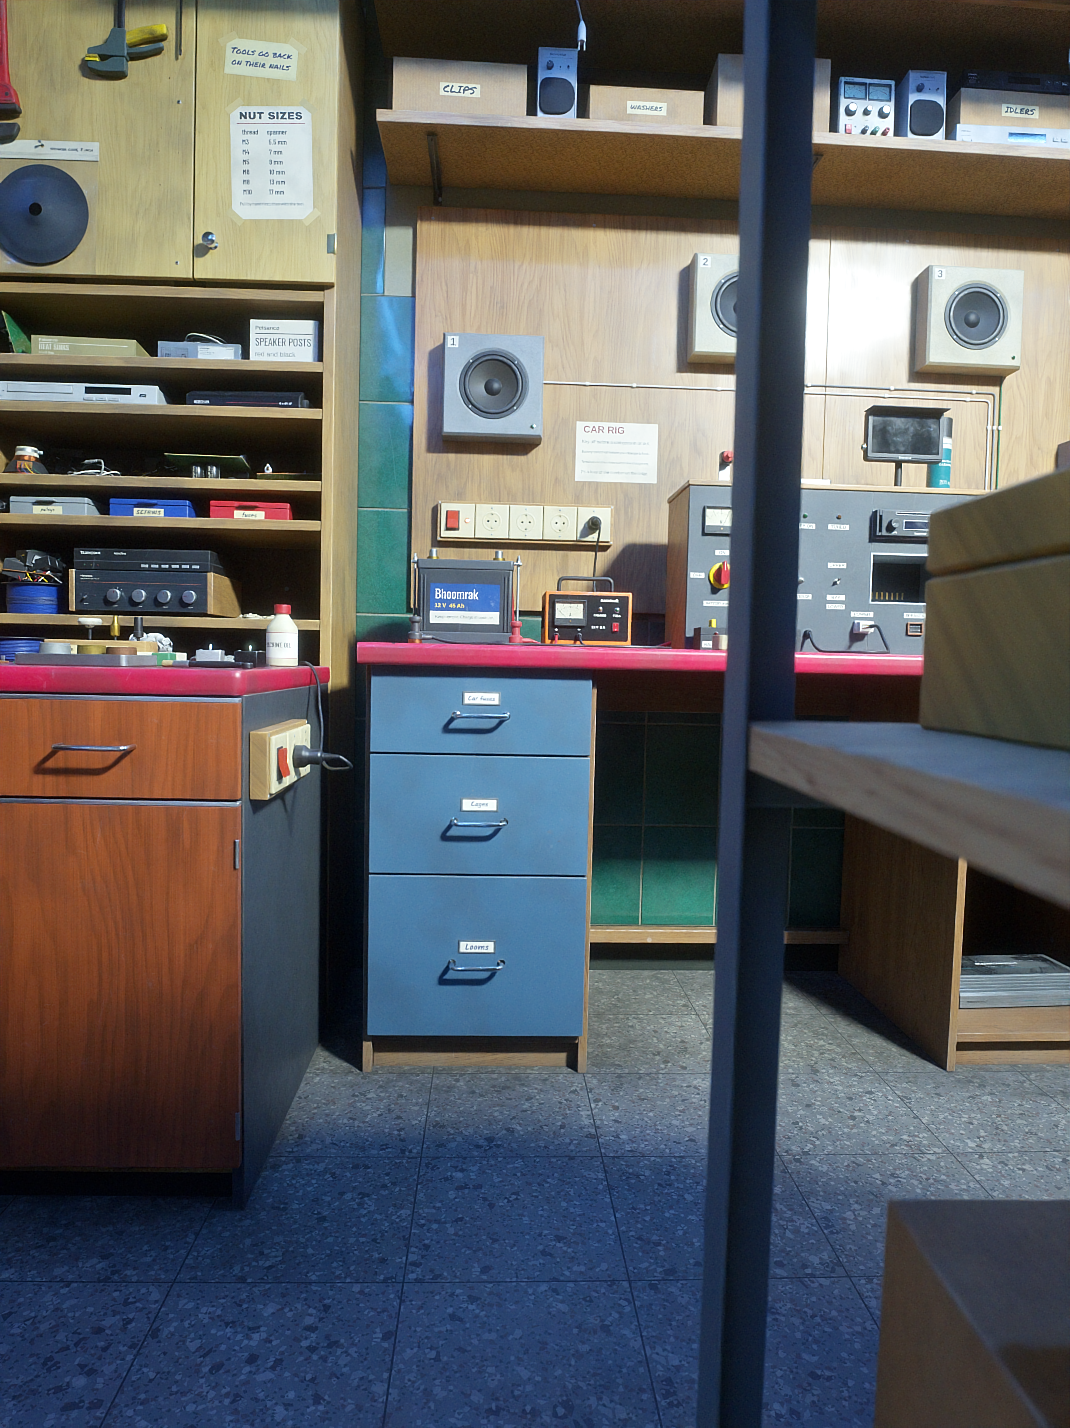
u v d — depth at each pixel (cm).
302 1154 146.0
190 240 186.0
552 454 227.5
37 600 194.8
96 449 223.2
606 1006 212.6
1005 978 198.4
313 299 190.1
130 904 125.6
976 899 239.4
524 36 211.0
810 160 36.5
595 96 198.9
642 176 216.9
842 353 229.2
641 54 216.4
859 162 207.9
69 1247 121.1
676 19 204.0
